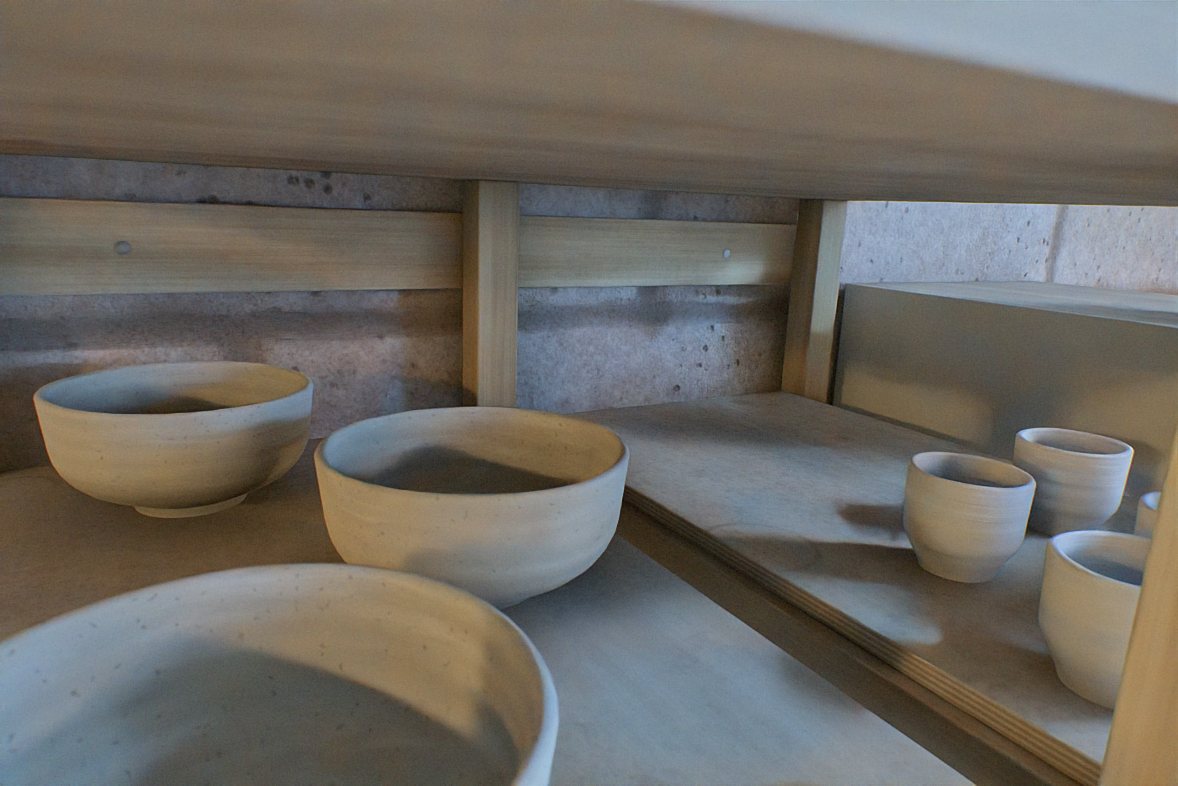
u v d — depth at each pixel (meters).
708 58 0.089
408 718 0.234
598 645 0.332
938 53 0.083
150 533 0.421
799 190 0.539
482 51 0.090
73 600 0.350
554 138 0.204
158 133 0.247
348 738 0.235
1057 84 0.096
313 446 0.579
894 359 0.818
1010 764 0.292
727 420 0.700
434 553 0.307
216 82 0.125
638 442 0.623
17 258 0.495
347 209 0.586
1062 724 0.292
